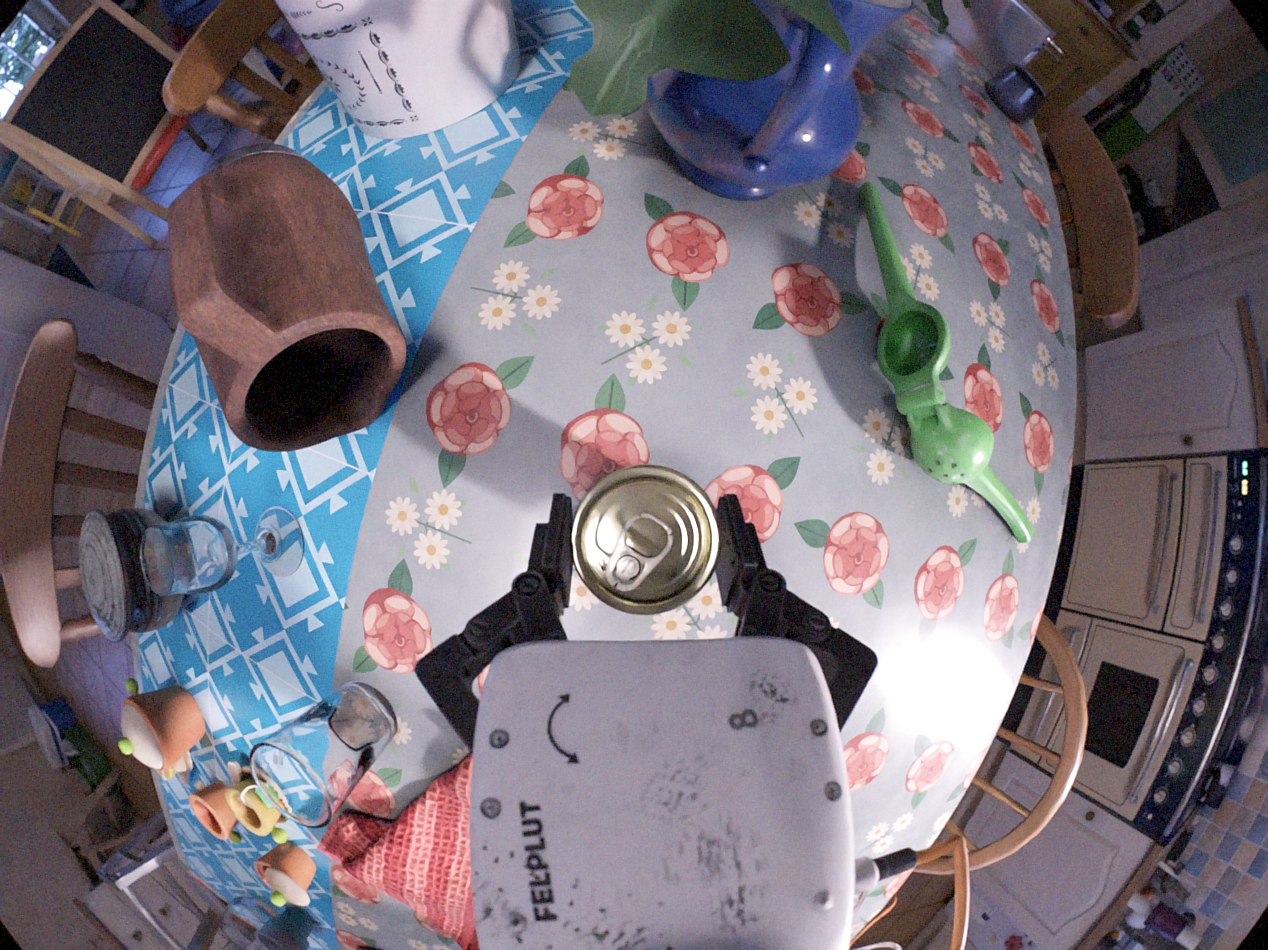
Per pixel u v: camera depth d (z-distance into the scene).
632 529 0.167
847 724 0.261
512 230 0.256
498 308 0.254
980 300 0.276
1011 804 0.259
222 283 0.097
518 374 0.254
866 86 0.278
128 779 0.834
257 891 0.220
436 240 0.252
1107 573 0.796
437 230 0.252
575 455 0.255
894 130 0.278
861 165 0.273
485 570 0.250
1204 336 0.435
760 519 0.260
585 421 0.256
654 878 0.063
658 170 0.262
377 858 0.208
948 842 0.073
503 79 0.243
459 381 0.252
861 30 0.104
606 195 0.260
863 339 0.267
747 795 0.078
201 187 0.094
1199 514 0.468
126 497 0.732
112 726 0.845
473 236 0.254
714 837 0.070
